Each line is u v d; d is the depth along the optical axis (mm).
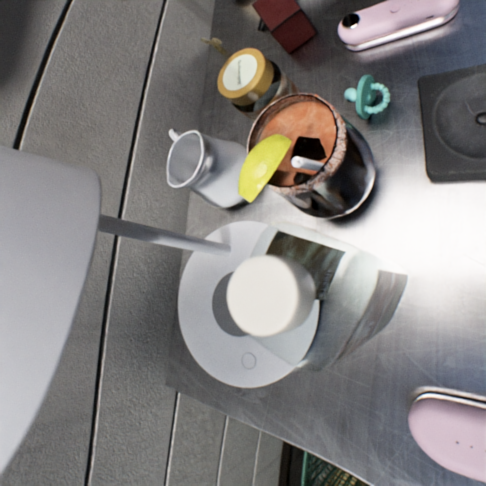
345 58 328
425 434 170
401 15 262
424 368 199
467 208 209
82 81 372
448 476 173
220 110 456
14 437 80
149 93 451
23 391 84
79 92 368
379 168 274
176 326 401
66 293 102
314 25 371
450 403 173
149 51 457
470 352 183
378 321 161
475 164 197
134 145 428
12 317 90
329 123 217
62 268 106
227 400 313
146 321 409
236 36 476
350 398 229
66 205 126
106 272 374
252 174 221
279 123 249
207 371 326
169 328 437
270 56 414
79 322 338
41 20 332
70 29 361
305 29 358
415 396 197
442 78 228
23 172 130
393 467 192
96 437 325
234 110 436
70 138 356
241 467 533
